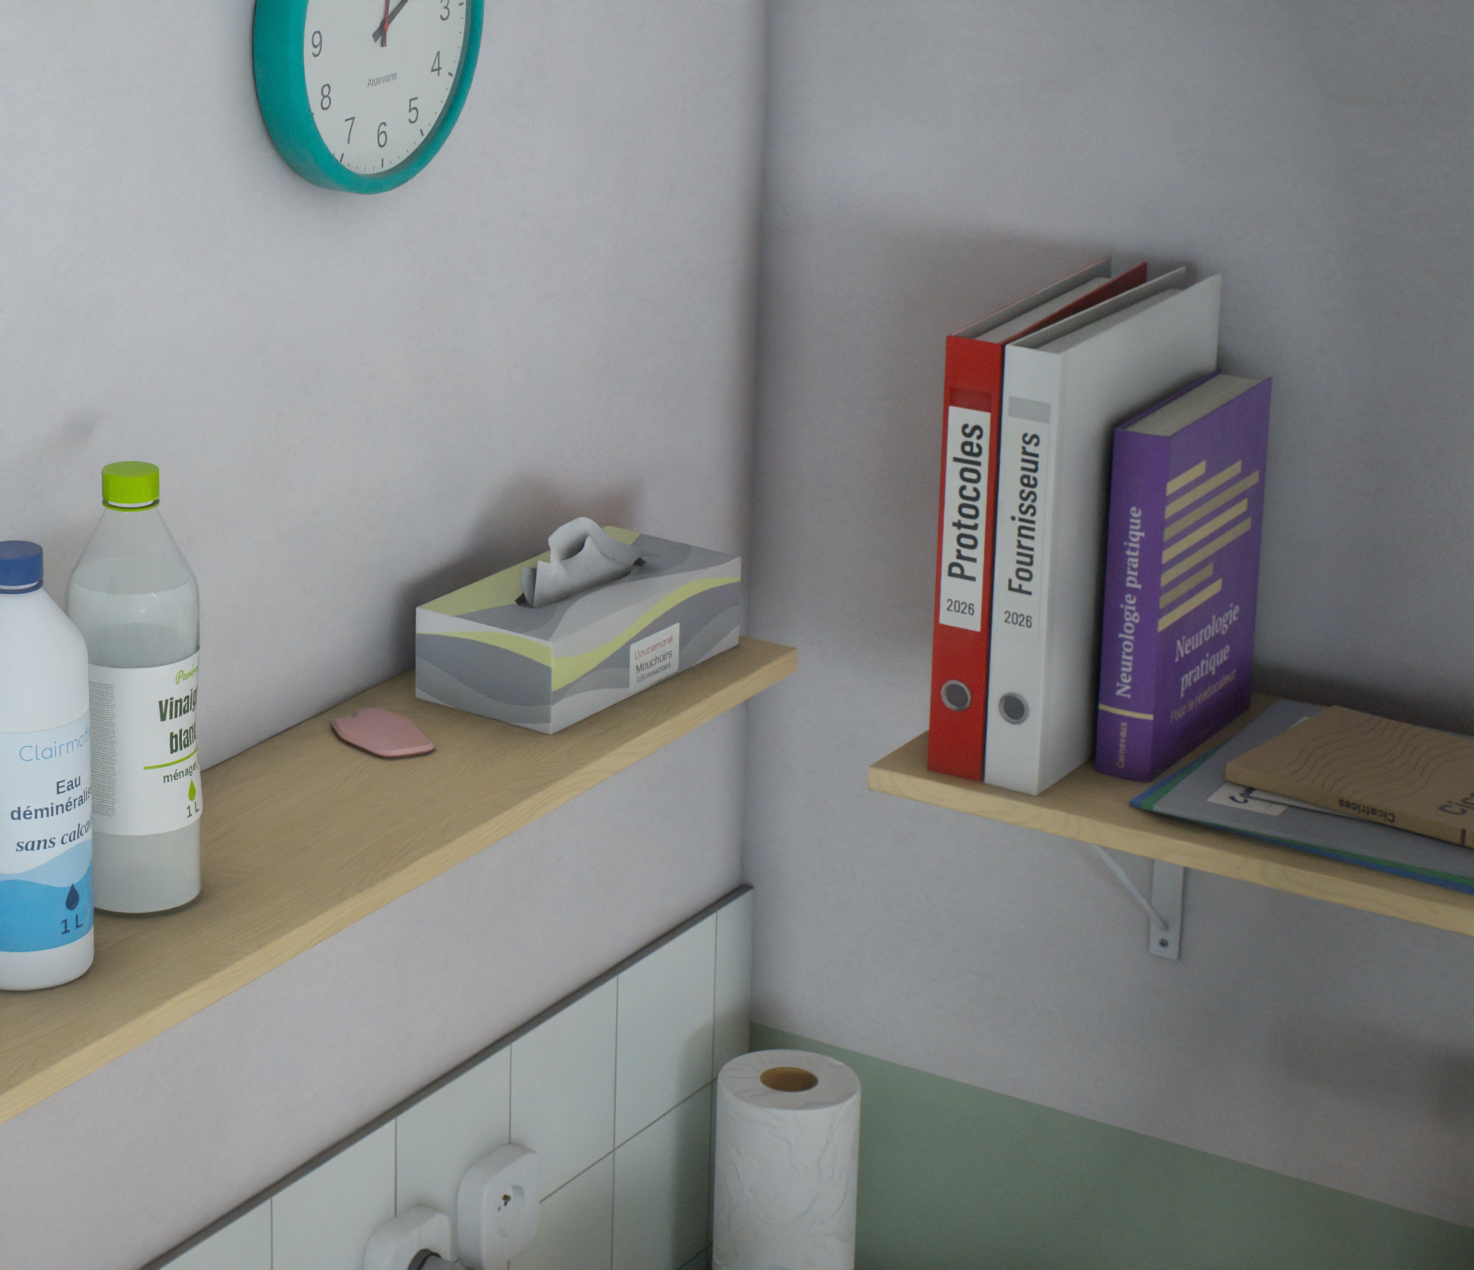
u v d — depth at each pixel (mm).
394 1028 2892
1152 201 2922
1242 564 2868
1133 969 3084
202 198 2538
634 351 3002
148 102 2477
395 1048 2897
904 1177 3258
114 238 2473
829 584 3166
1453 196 2785
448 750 2674
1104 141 2934
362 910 2453
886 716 3164
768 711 3230
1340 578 2904
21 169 2389
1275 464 2913
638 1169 3201
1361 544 2888
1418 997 2946
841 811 3211
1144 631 2763
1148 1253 3136
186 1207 2716
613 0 2894
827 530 3156
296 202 2621
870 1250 3296
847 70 3047
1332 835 2669
